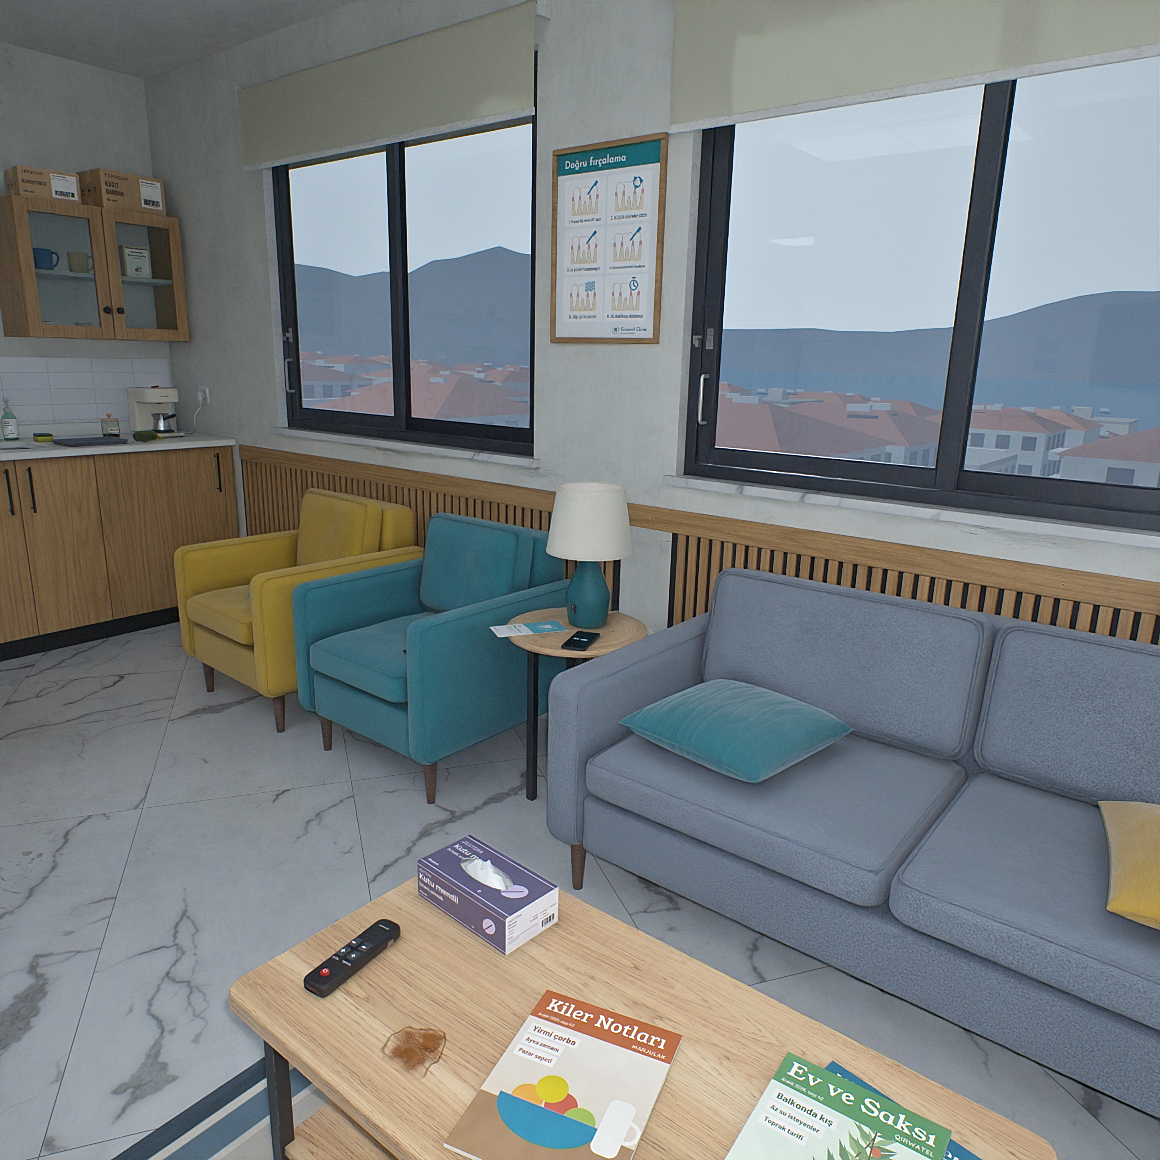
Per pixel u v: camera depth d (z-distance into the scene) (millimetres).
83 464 3745
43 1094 1571
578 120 2678
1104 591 2004
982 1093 1625
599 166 2652
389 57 3047
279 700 3036
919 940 1595
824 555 2422
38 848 2333
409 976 1261
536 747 2615
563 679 2040
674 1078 1095
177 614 4269
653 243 2584
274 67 3549
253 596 2876
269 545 3477
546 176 2794
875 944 1650
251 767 2815
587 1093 1062
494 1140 995
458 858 1446
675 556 2747
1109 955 1383
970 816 1771
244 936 2006
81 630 3923
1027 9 1848
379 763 2865
